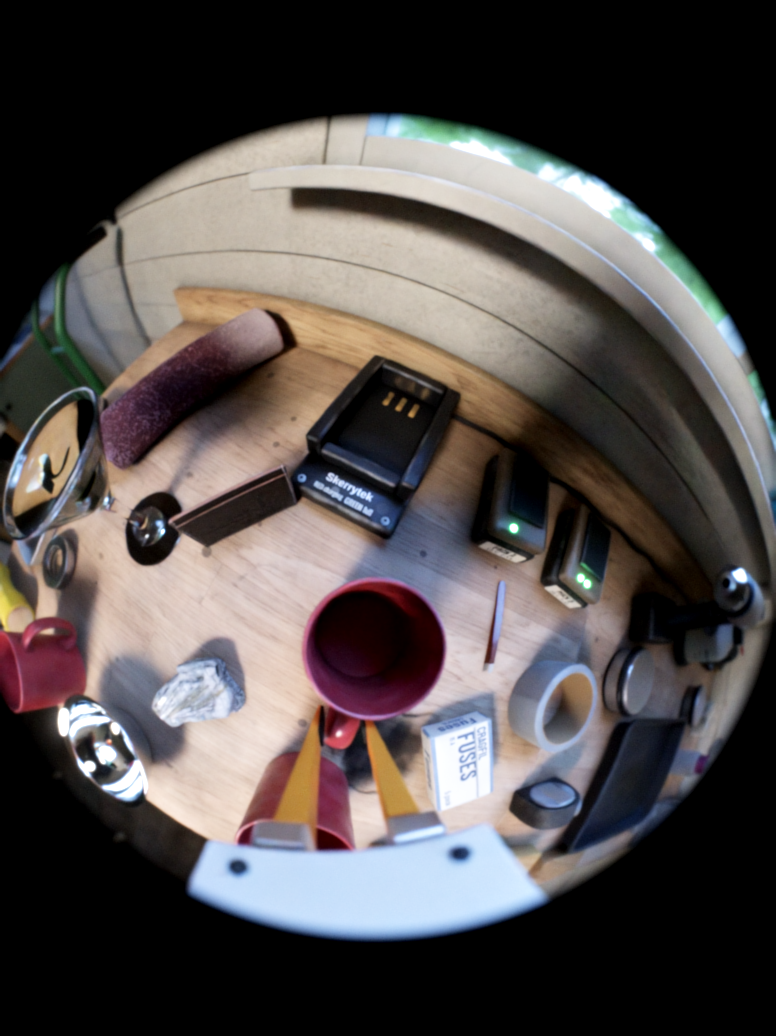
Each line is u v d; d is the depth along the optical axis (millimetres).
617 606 276
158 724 162
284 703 196
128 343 470
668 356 118
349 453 236
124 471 232
